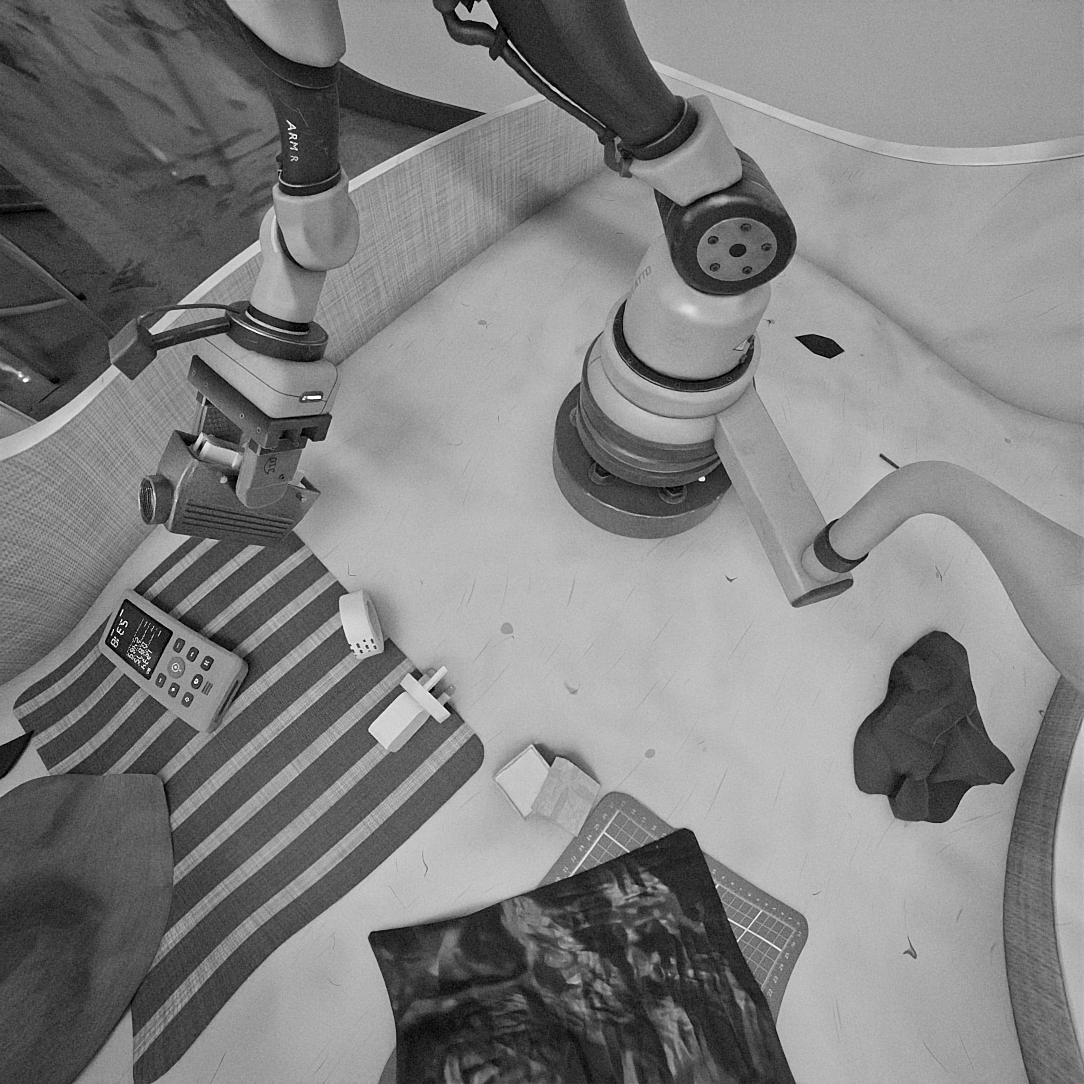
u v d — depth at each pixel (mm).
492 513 539
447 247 632
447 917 400
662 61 1336
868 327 654
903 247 576
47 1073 354
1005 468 576
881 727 439
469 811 433
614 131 254
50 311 1659
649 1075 330
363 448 567
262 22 204
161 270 1748
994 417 608
